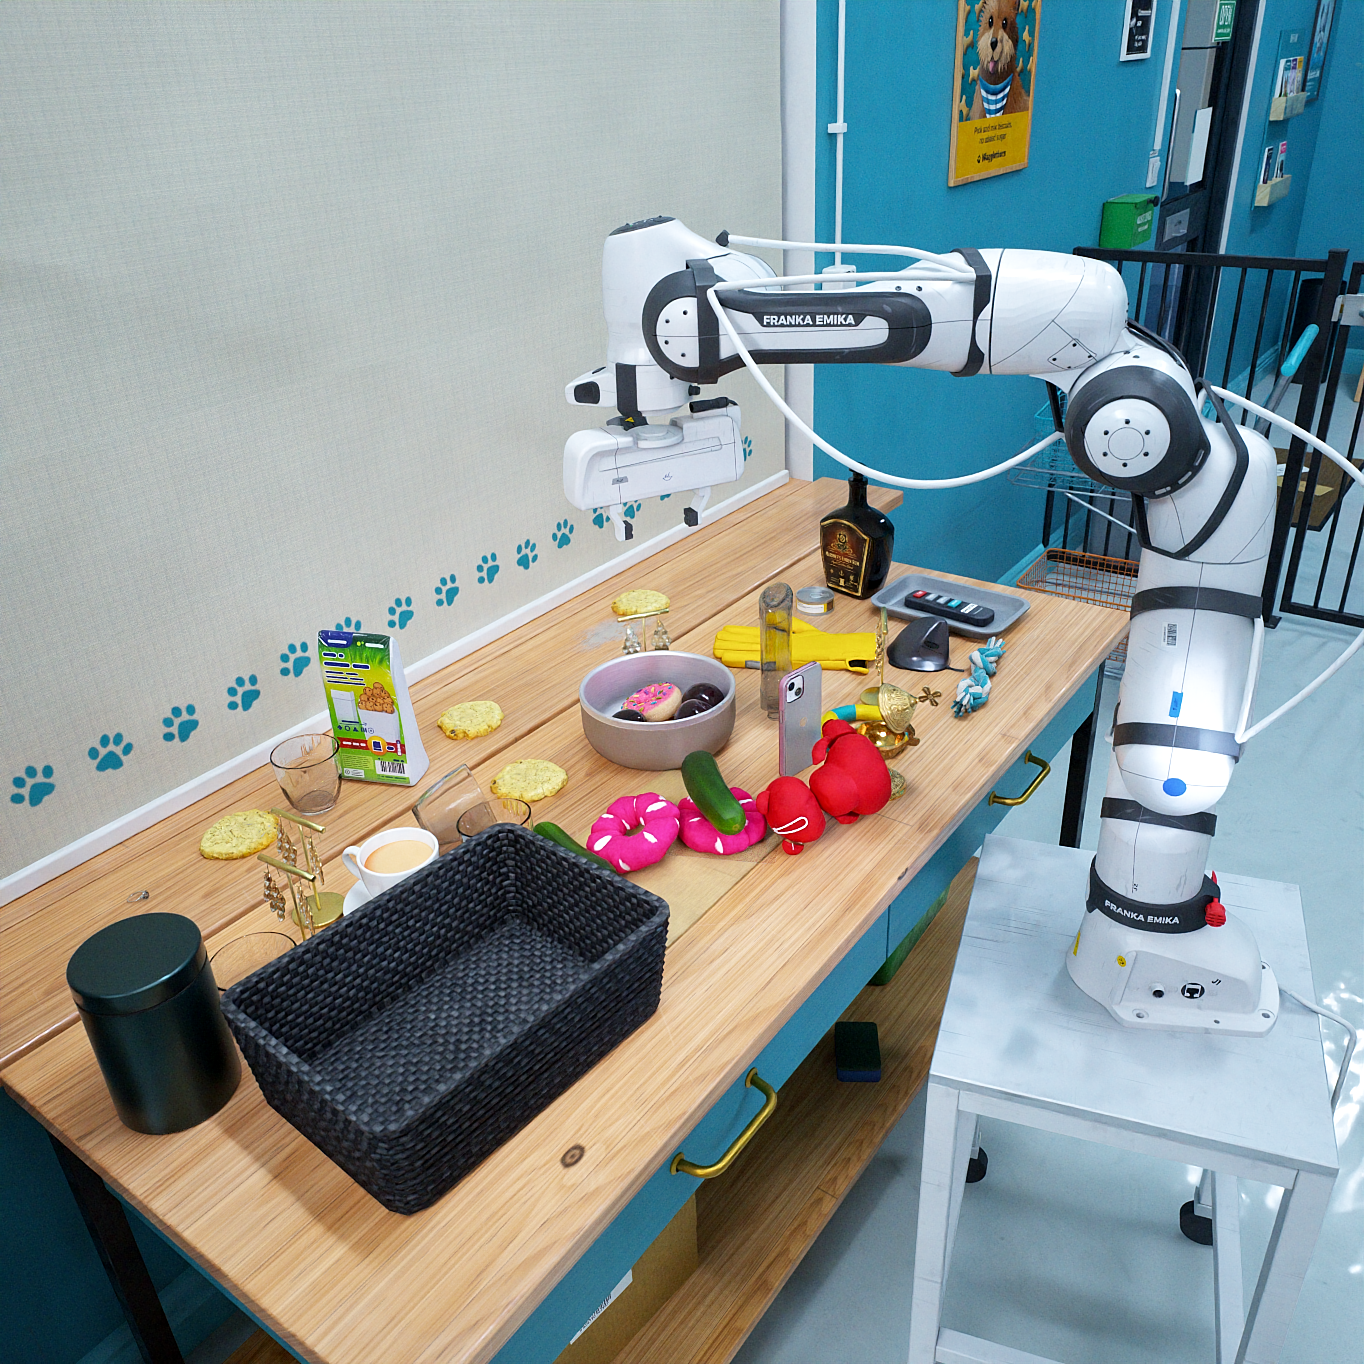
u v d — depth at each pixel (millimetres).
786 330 1044
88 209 1263
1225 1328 1442
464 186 1662
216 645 1516
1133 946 1261
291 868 1183
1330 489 4517
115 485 1358
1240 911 1435
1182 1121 1164
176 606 1459
